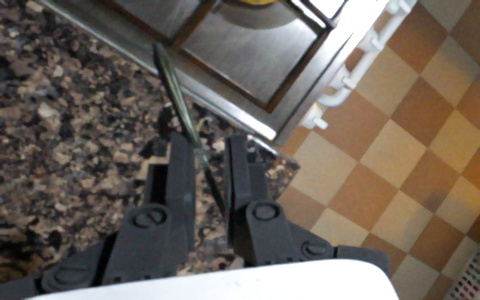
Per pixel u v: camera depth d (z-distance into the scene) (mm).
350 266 117
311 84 480
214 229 418
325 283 109
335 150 1356
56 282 98
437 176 1575
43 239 353
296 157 1300
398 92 1419
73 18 366
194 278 98
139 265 103
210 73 413
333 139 1345
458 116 1561
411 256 1601
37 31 323
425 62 1444
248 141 415
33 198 344
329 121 1325
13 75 322
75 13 362
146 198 127
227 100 441
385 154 1448
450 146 1573
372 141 1413
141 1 387
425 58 1440
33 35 322
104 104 353
